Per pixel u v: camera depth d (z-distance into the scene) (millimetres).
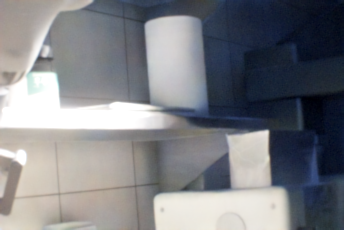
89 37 1413
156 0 1521
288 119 1785
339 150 2615
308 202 1195
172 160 1525
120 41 1502
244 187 1199
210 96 1809
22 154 598
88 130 987
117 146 1453
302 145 1308
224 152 1446
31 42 533
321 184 1261
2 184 1165
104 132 1071
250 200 1096
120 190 1444
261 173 1179
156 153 1552
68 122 913
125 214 1449
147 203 1520
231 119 1300
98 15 1446
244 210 1102
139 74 1549
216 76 1848
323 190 1263
